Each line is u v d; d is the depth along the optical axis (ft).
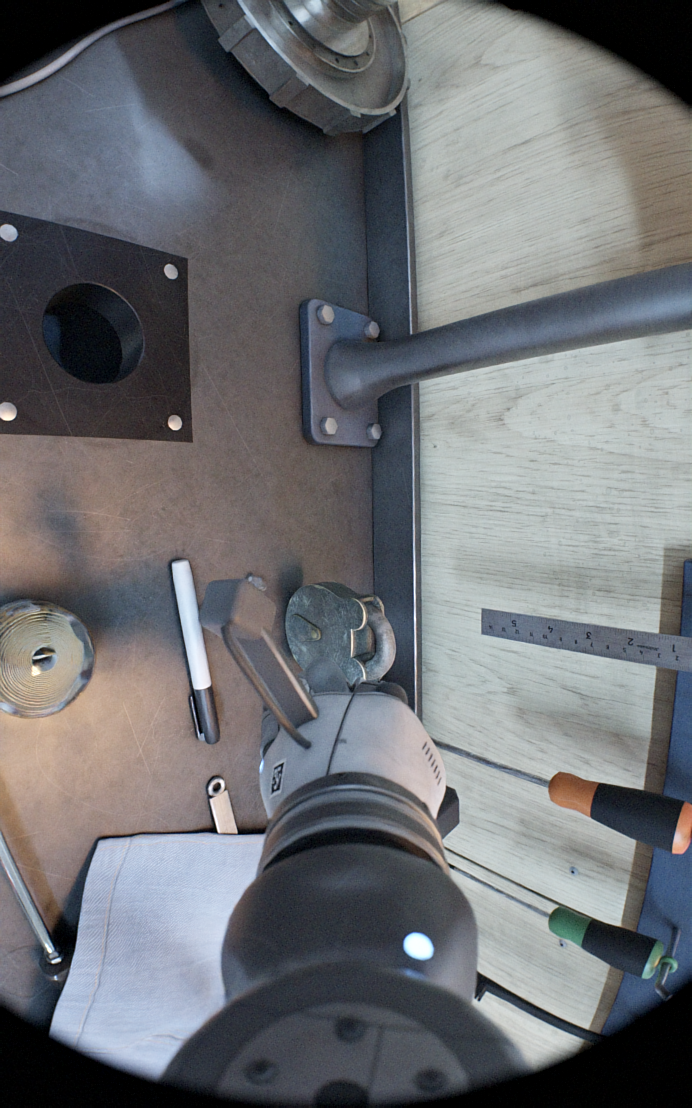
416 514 1.455
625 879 1.123
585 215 1.076
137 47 0.933
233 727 1.235
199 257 1.102
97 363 2.636
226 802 1.206
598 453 1.123
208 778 1.189
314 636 1.230
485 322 1.030
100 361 2.647
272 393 1.270
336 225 1.396
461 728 1.463
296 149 1.276
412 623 1.484
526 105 1.129
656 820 0.874
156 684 1.086
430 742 0.635
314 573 1.403
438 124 1.323
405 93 1.344
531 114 1.125
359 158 1.449
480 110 1.223
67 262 0.903
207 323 1.129
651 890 1.024
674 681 1.036
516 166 1.178
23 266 0.848
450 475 1.421
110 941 0.952
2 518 0.859
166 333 1.060
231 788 1.237
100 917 0.951
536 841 1.303
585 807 0.985
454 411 1.393
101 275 0.952
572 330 0.908
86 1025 0.869
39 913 0.861
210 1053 0.222
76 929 0.958
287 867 0.393
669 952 0.904
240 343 1.194
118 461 1.005
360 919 0.333
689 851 0.965
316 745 0.570
